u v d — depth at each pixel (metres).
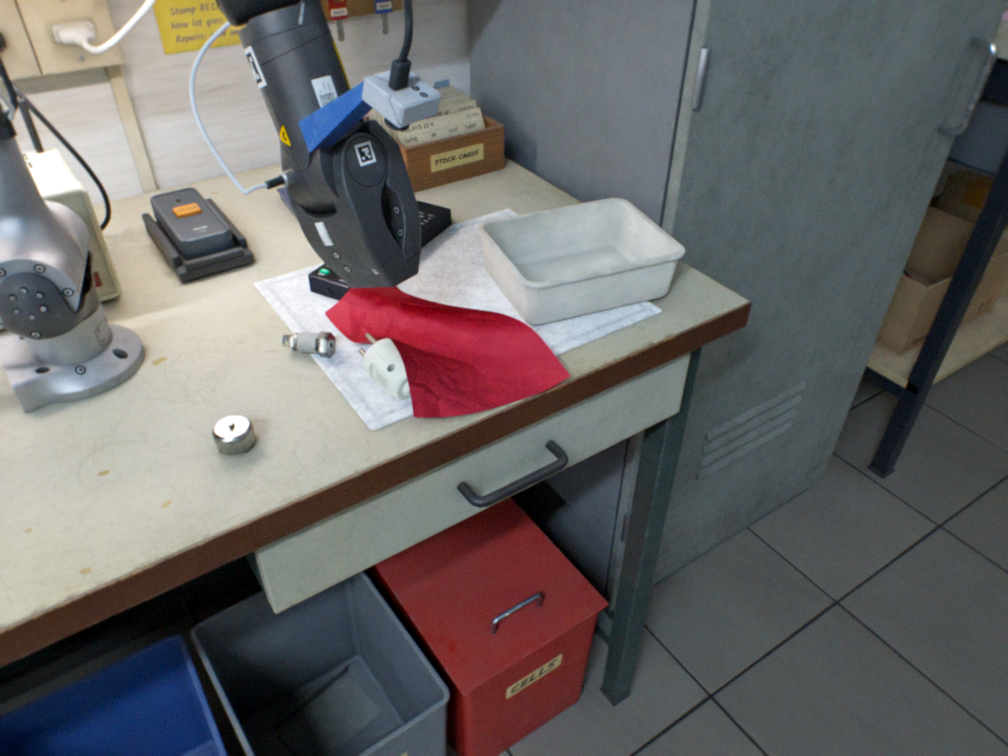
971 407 1.915
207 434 0.631
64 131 0.905
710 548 1.545
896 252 1.276
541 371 0.691
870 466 1.736
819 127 0.967
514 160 1.127
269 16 0.543
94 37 0.821
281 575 0.624
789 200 1.015
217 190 0.989
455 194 0.990
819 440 1.519
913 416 1.617
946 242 1.830
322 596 1.223
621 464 1.172
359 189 0.584
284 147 0.591
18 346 0.676
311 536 0.620
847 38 0.906
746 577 1.503
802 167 0.992
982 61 1.109
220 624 1.118
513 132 1.104
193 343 0.729
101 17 0.842
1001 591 1.487
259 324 0.755
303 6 0.550
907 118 1.075
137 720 1.123
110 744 1.118
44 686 1.311
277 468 0.601
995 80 1.266
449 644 1.072
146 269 0.834
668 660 1.361
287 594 0.641
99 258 0.749
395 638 1.130
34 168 0.735
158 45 0.913
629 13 0.842
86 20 0.833
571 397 0.705
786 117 0.919
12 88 0.542
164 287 0.806
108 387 0.672
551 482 1.387
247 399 0.666
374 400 0.663
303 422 0.644
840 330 1.311
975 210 1.856
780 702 1.304
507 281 0.765
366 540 0.662
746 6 0.785
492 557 1.191
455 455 0.653
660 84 0.840
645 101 0.868
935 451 1.790
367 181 0.588
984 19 1.054
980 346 1.683
